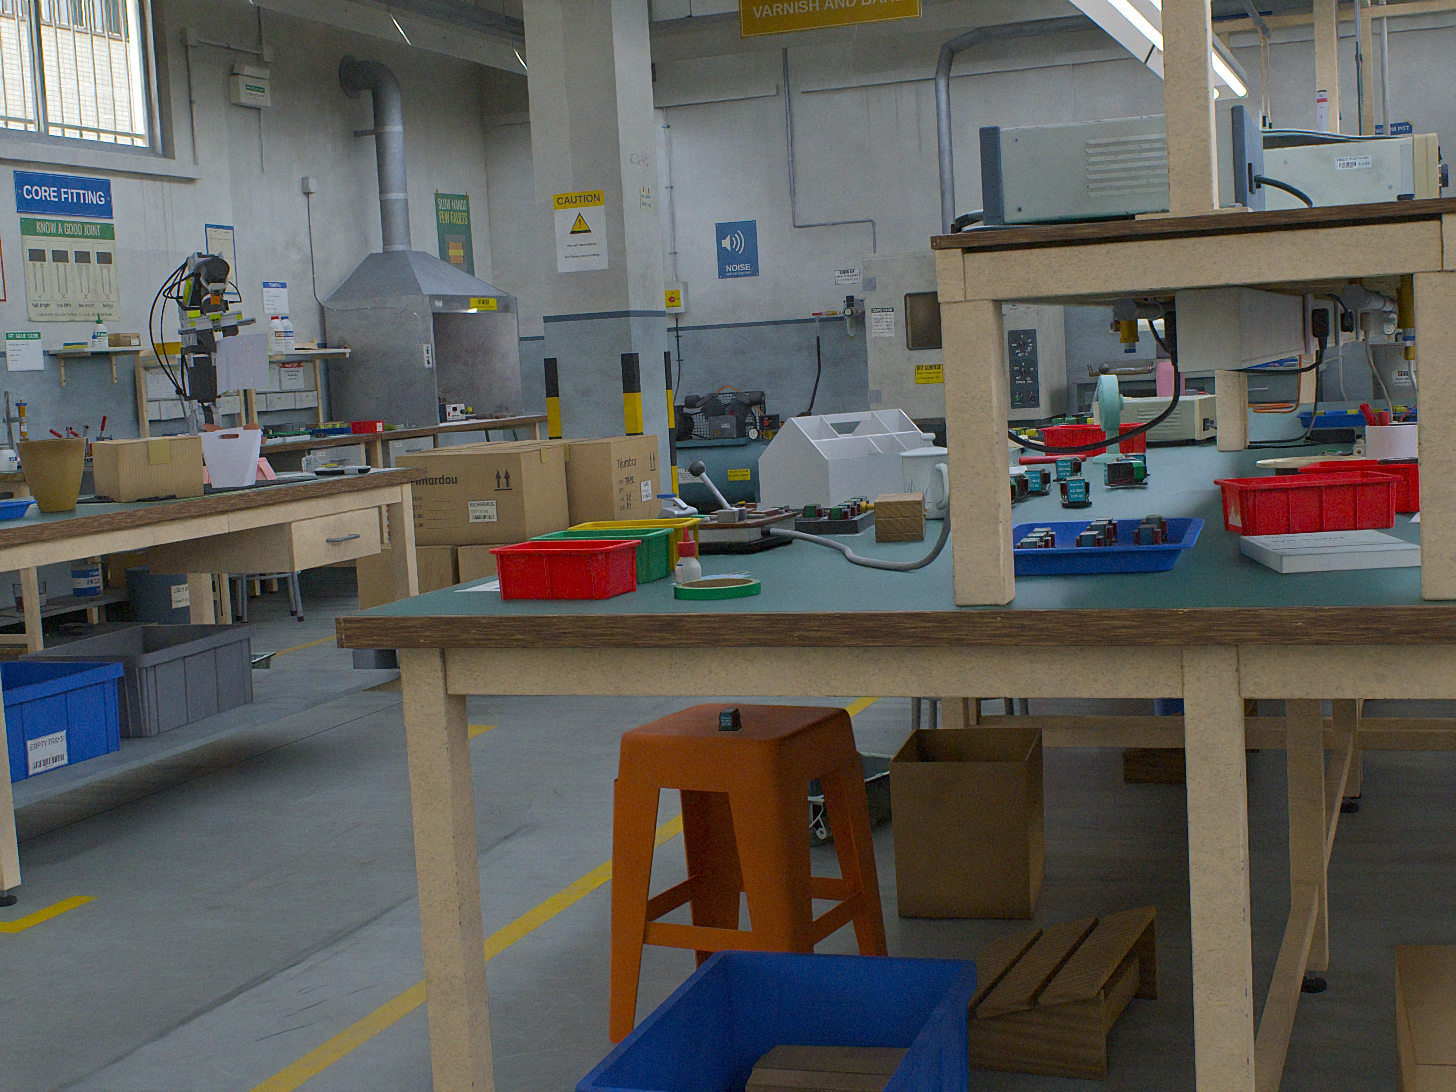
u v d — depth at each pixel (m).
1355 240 1.699
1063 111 10.515
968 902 3.402
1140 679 1.815
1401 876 3.500
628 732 2.871
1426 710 4.977
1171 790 4.275
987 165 1.935
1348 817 3.945
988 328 1.819
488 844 4.149
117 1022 3.100
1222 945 1.810
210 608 5.638
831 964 2.585
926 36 10.728
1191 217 1.735
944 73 10.370
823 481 2.980
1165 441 4.501
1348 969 3.012
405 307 9.776
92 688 4.368
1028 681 1.852
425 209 11.030
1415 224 1.680
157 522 4.332
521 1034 2.944
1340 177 2.526
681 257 11.359
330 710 5.958
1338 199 2.530
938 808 3.397
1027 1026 2.655
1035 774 3.498
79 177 8.211
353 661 6.515
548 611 2.003
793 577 2.182
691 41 9.781
